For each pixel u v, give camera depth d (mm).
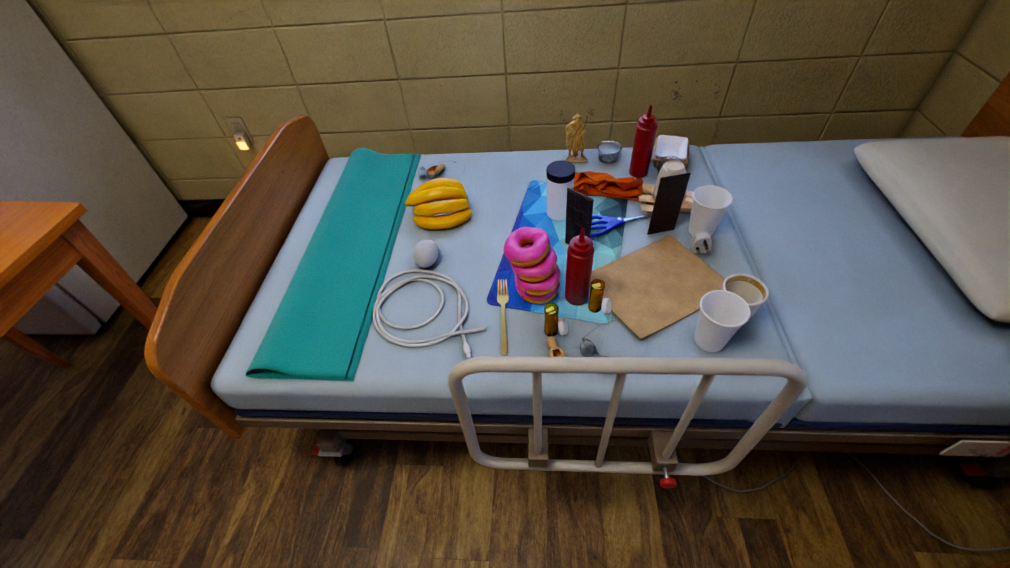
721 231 1155
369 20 1545
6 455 1491
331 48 1622
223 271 1048
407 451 1397
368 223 1269
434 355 974
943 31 1468
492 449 1380
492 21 1525
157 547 1270
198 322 971
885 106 1661
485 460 1019
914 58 1534
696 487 1265
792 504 1219
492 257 1157
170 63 1698
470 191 1346
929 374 860
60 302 1625
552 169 1138
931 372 863
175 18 1577
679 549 1171
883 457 1280
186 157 2014
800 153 1345
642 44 1551
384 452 1400
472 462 1359
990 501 1188
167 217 2095
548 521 1237
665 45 1549
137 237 1938
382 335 1013
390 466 1370
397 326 1025
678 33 1519
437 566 1187
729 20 1481
